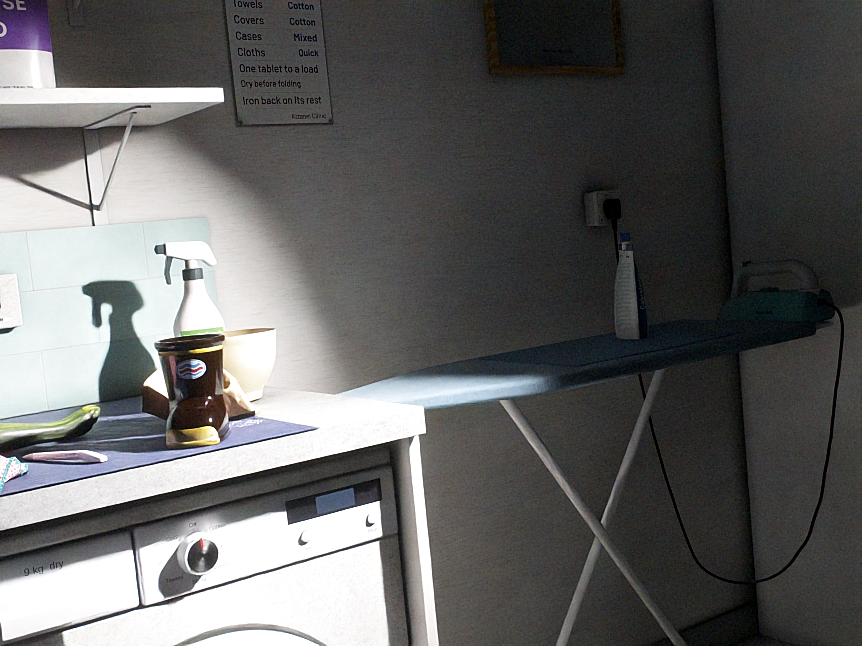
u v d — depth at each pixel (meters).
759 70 2.693
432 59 2.289
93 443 1.455
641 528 2.670
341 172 2.164
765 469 2.830
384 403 1.564
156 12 1.939
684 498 2.759
